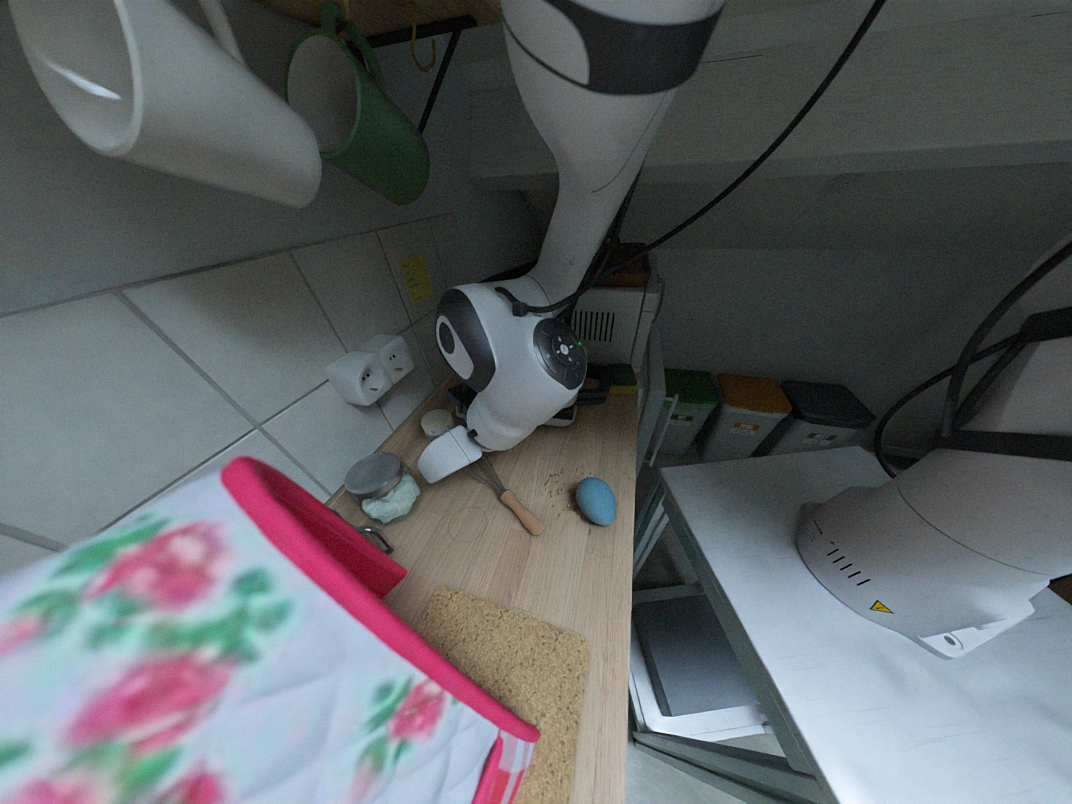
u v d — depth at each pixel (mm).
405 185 284
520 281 318
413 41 302
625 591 357
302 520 164
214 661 74
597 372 646
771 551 374
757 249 1160
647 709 790
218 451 290
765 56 479
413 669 111
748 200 863
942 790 228
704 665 780
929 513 252
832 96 468
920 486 260
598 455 530
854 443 1614
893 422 1482
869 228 938
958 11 409
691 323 1425
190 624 74
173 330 248
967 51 422
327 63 229
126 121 158
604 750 260
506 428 320
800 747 257
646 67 131
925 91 440
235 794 75
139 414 237
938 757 241
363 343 435
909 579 276
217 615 77
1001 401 216
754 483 454
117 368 223
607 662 306
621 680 295
